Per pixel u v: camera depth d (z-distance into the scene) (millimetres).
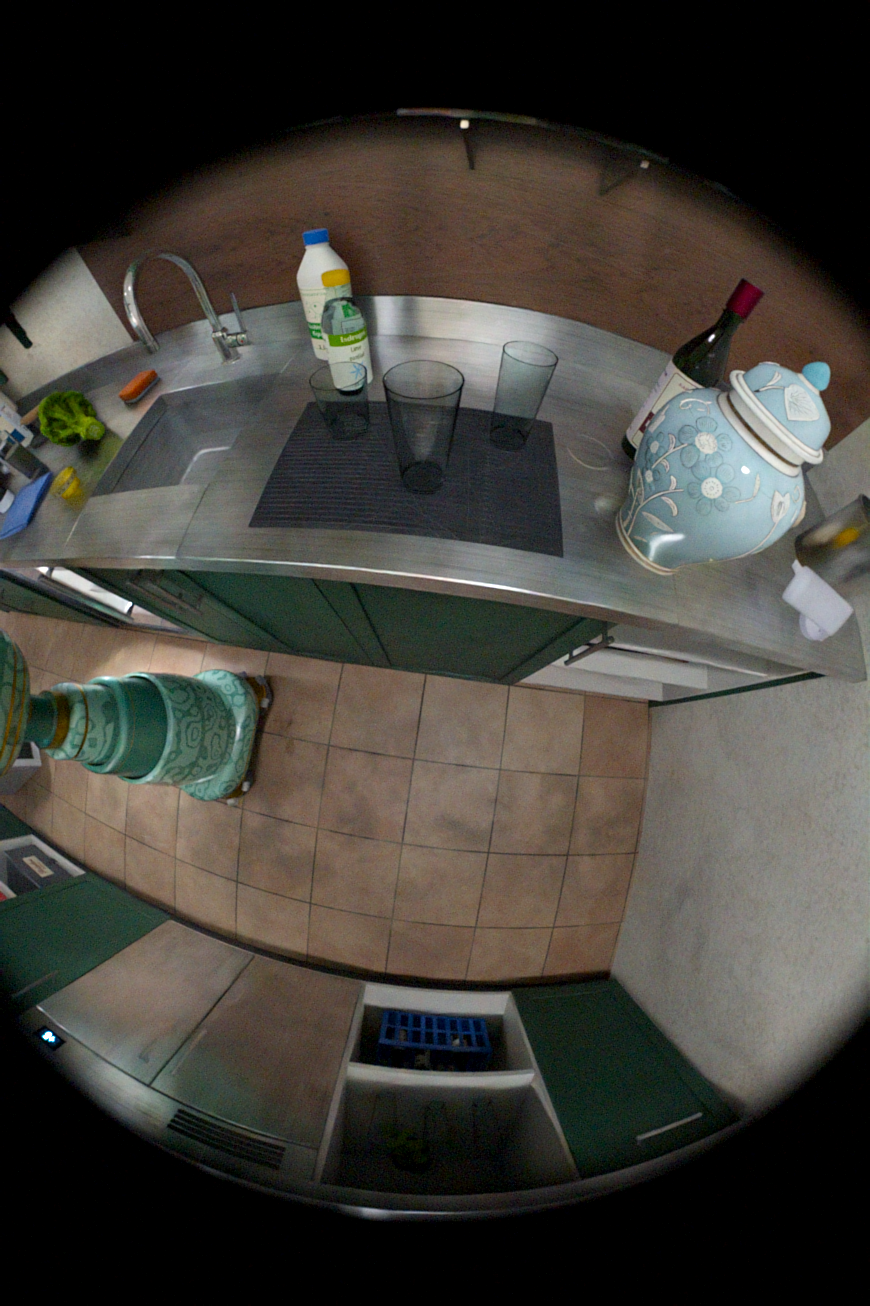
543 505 388
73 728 418
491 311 421
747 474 184
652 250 231
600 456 425
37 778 1024
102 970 471
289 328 460
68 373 395
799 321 211
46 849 850
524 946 1025
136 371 475
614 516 398
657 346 401
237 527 371
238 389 481
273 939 985
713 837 768
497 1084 499
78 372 407
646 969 812
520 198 206
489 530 375
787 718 600
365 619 633
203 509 377
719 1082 305
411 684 1242
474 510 380
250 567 379
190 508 378
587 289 338
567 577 371
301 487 381
